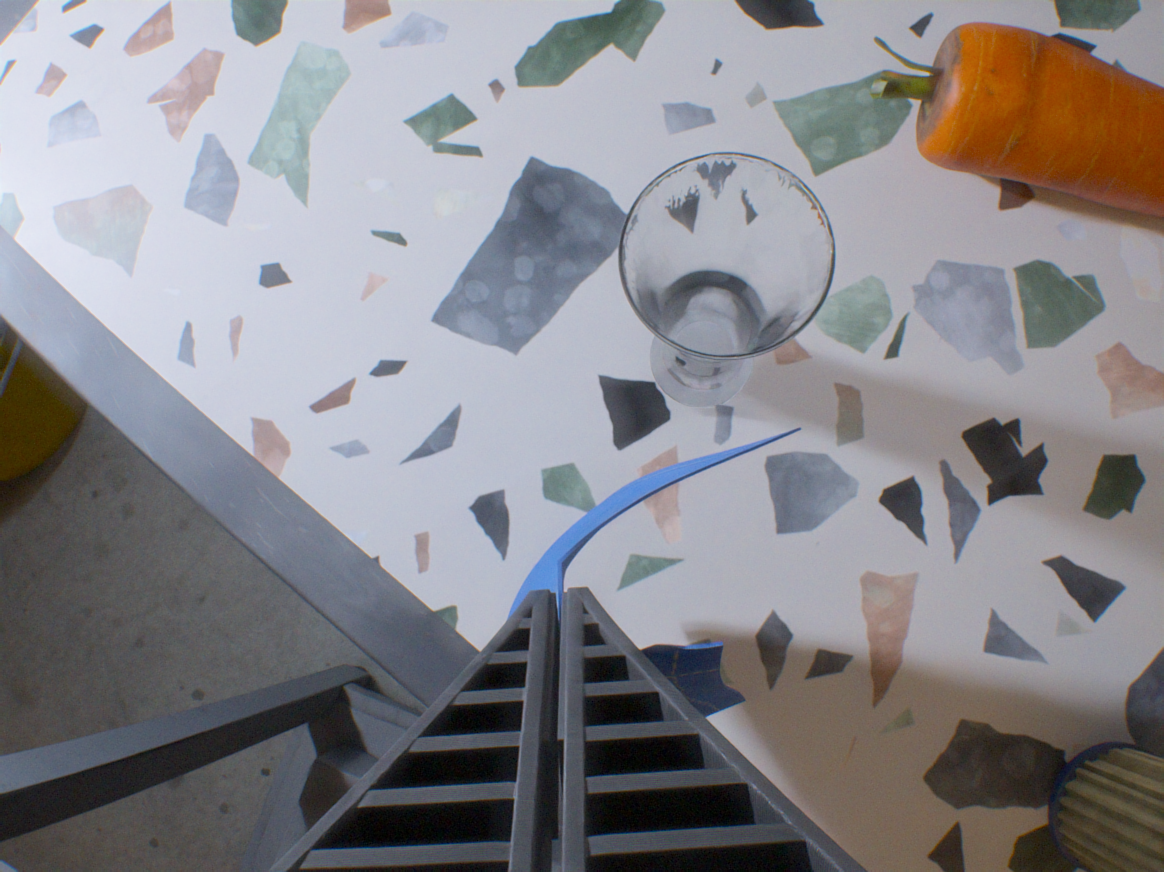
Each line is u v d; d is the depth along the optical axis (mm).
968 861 374
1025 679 383
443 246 423
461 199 426
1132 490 391
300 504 413
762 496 400
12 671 1317
